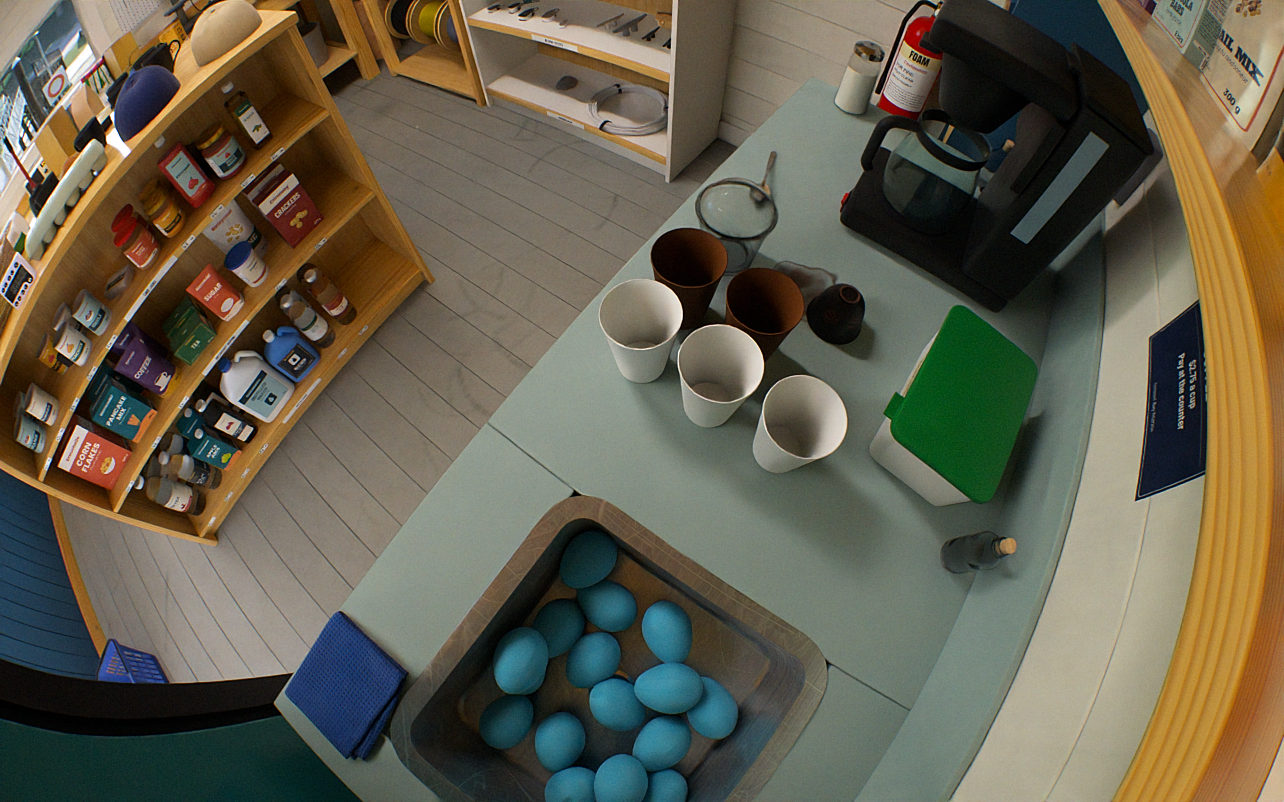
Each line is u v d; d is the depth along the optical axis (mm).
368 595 446
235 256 1023
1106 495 321
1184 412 251
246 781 289
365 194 1230
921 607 442
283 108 974
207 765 261
